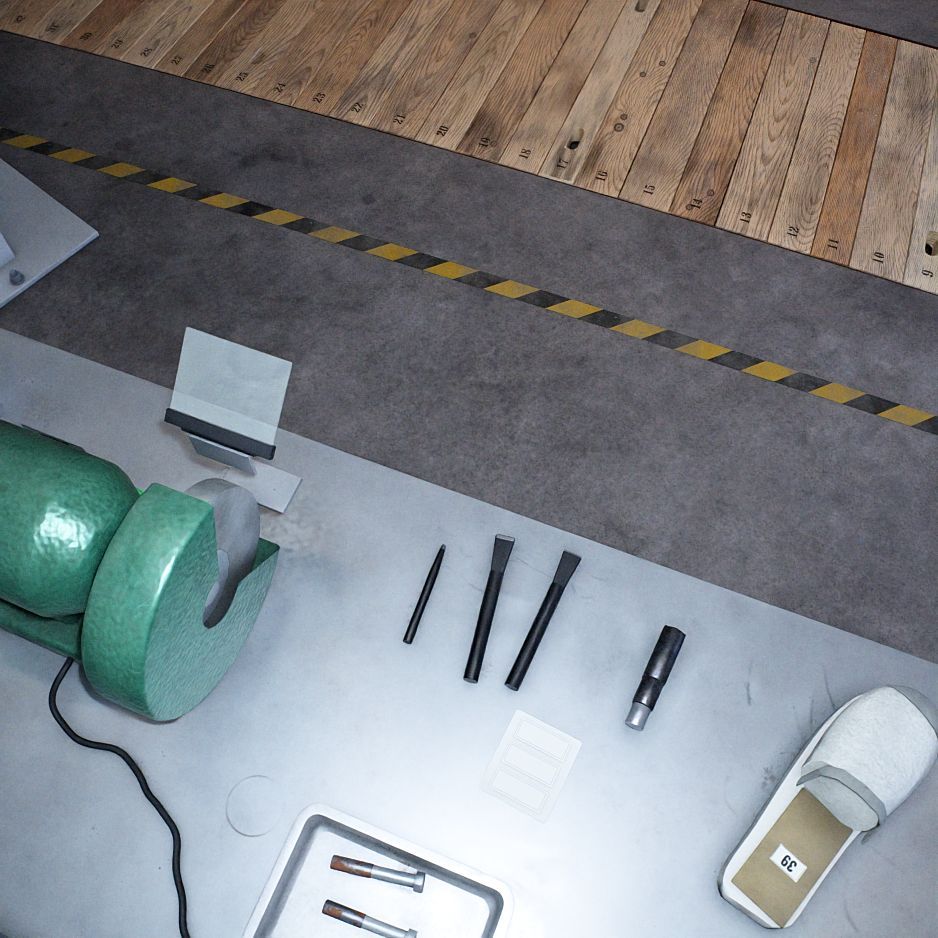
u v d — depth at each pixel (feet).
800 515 6.516
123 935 2.648
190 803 2.841
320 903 2.691
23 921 2.659
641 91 8.815
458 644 3.113
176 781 2.874
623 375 7.110
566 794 2.870
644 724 2.929
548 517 6.488
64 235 7.724
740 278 7.623
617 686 3.046
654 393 7.029
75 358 3.695
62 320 7.329
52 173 8.177
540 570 3.253
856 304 7.501
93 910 2.680
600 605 3.189
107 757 2.907
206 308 7.400
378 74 8.894
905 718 2.768
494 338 7.275
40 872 2.730
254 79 8.849
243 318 7.352
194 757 2.913
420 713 2.994
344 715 2.988
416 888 2.668
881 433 6.872
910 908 2.703
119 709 2.986
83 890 2.707
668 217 7.962
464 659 3.087
